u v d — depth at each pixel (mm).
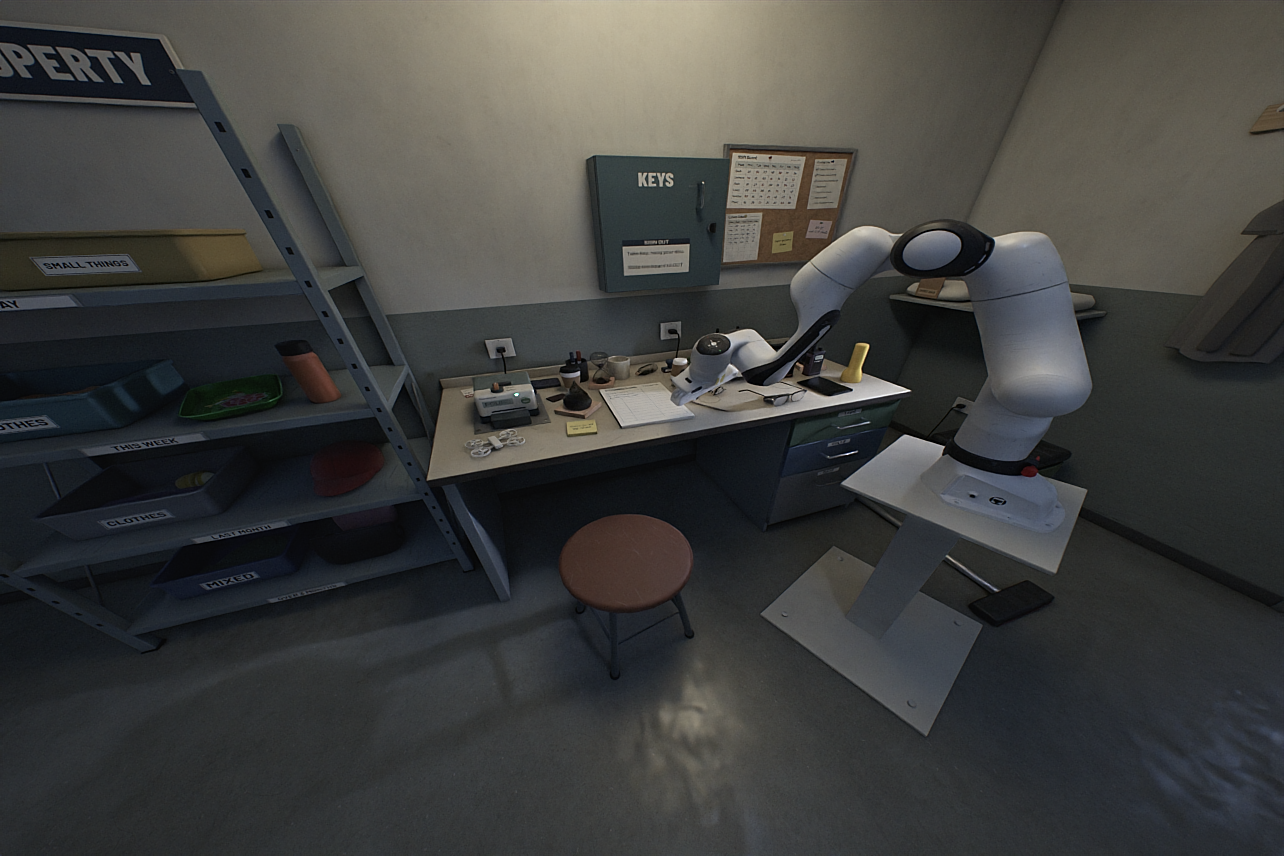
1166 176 1190
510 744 933
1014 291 581
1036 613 1211
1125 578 1321
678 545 1005
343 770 894
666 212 1180
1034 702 990
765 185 1313
